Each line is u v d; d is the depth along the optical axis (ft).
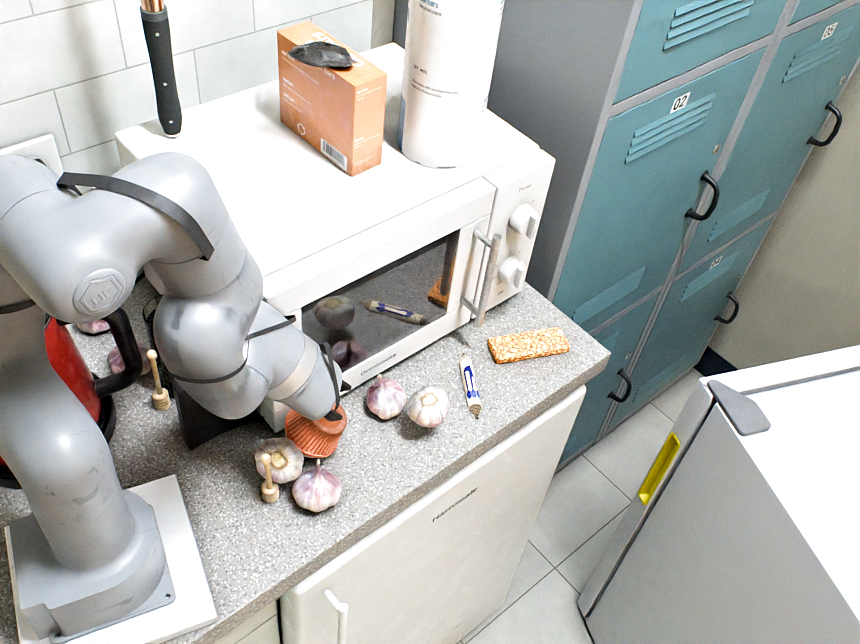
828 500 3.806
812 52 4.863
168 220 2.028
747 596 4.139
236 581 3.059
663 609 4.986
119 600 2.781
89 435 2.358
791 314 6.978
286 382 2.765
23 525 2.813
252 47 3.970
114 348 3.599
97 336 3.777
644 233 4.881
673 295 6.031
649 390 7.312
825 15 4.653
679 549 4.695
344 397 3.689
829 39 4.906
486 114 3.772
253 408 2.668
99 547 2.633
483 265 3.765
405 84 3.279
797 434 4.054
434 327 3.819
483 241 3.483
